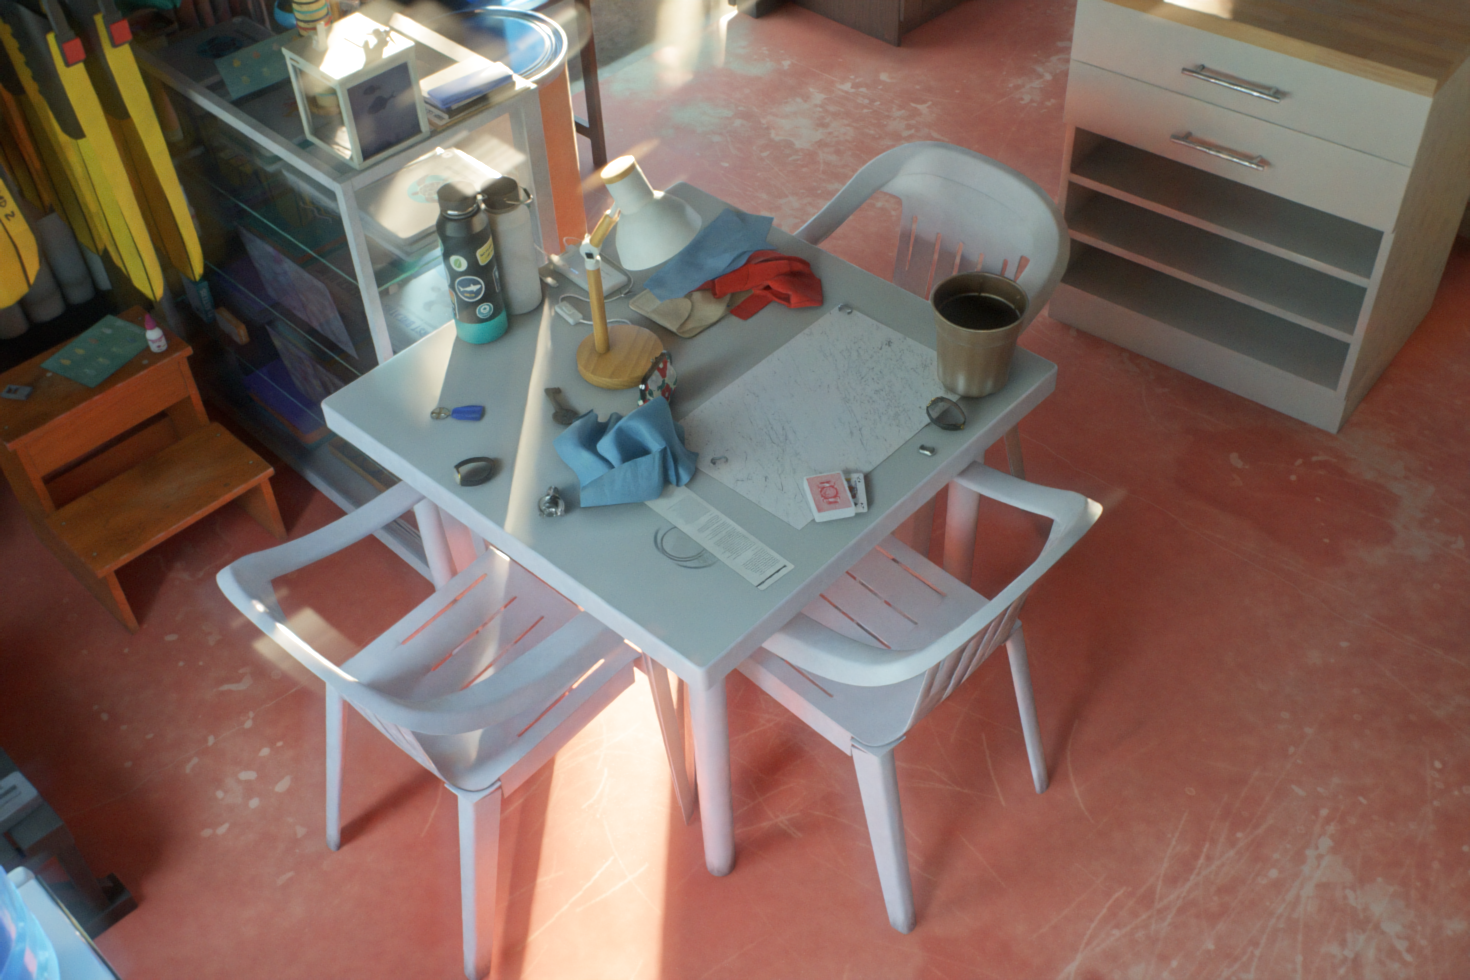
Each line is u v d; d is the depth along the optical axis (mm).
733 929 2734
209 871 2855
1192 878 2776
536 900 2789
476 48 3690
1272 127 3190
